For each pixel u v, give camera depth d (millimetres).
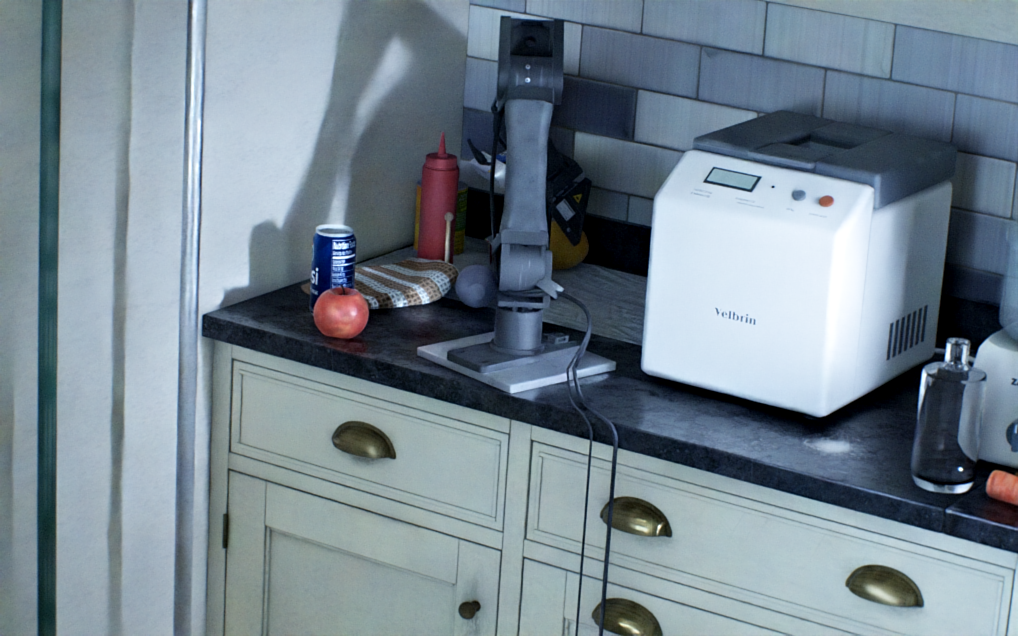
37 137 3317
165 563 3725
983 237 3714
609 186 4022
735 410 3428
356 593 3680
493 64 4086
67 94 3349
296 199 3814
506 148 3903
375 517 3624
